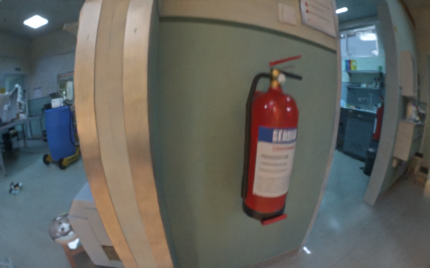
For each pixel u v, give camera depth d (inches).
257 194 18.69
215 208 24.21
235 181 24.02
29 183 48.05
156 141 17.24
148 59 10.93
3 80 63.63
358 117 93.22
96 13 8.42
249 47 20.23
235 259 28.76
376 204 47.29
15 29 55.05
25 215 28.86
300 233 32.78
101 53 9.50
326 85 25.12
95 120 10.38
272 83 17.73
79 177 67.60
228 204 24.67
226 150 22.52
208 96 20.30
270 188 17.94
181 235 23.81
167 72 18.35
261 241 29.27
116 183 11.86
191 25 17.72
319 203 31.63
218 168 22.79
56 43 117.19
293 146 17.51
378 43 82.16
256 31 19.95
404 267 14.87
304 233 33.38
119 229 12.64
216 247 26.41
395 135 41.63
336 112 26.96
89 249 22.09
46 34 107.17
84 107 9.90
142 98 11.10
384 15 32.75
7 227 17.27
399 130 41.23
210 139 21.58
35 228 26.87
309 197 30.06
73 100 142.12
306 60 22.97
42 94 124.82
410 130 35.91
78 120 9.93
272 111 16.21
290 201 28.53
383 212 41.24
